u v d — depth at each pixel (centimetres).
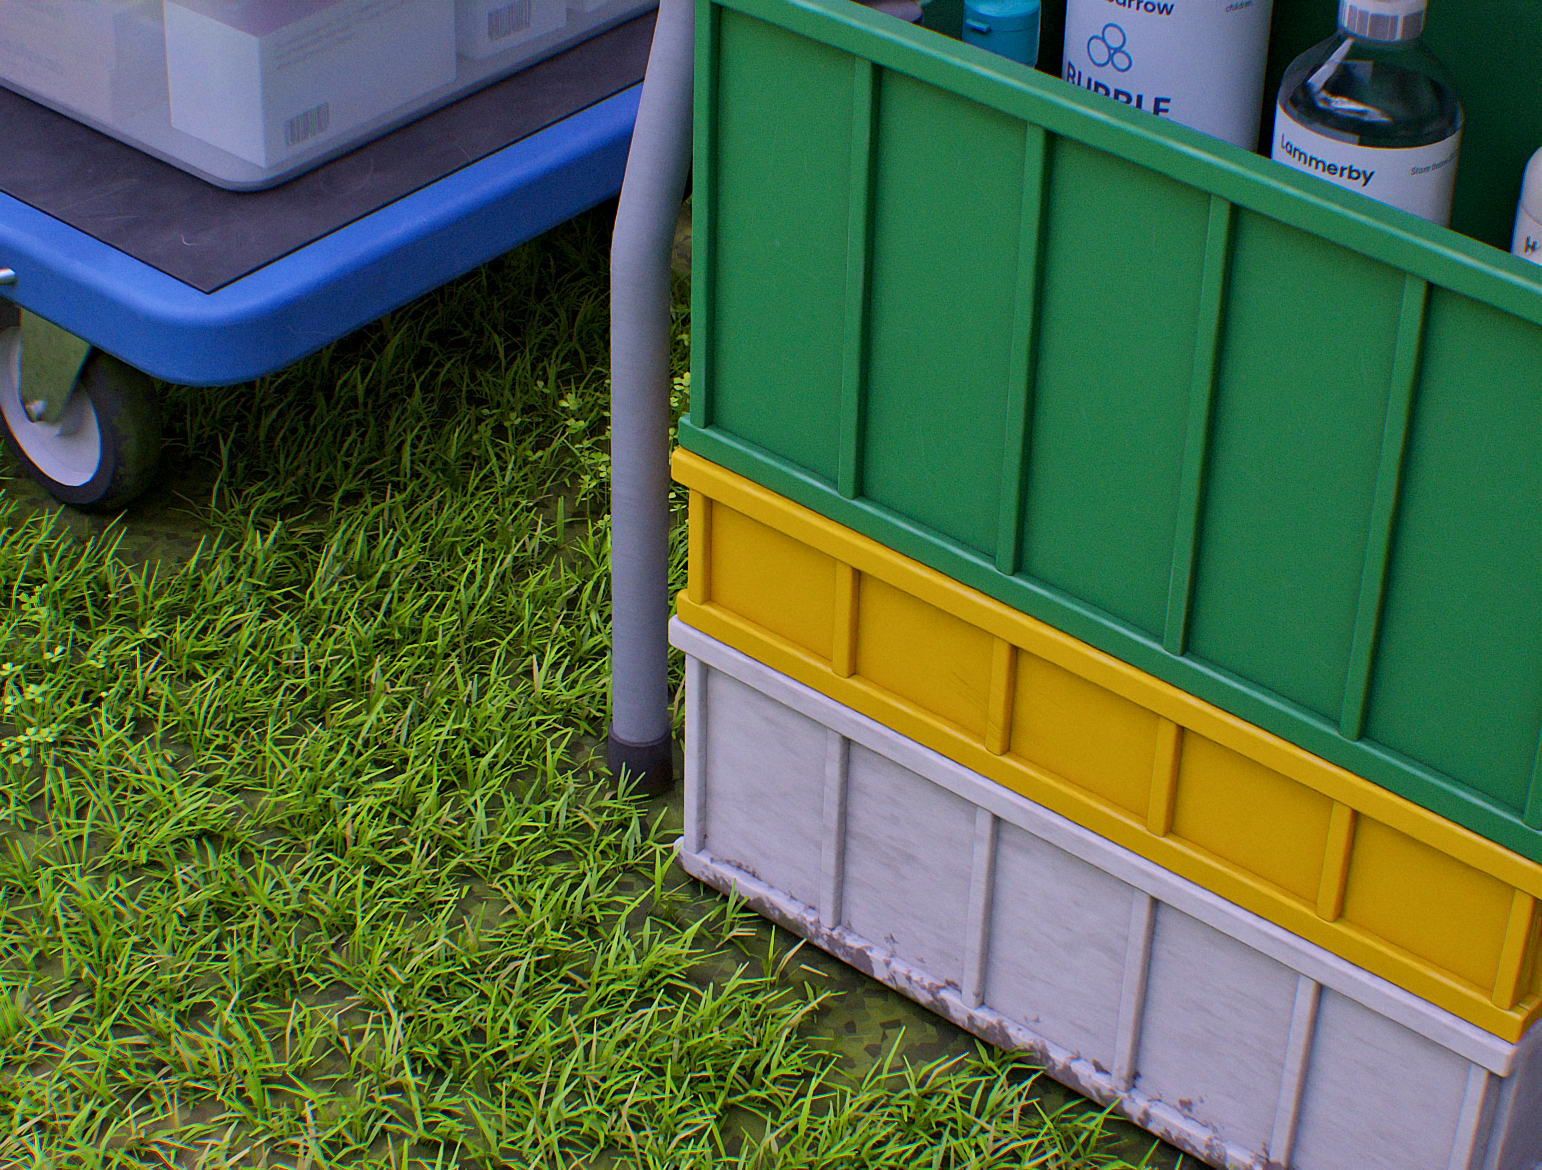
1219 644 115.3
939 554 122.0
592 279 181.9
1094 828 122.8
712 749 137.0
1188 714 116.7
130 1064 129.9
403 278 151.7
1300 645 112.8
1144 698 117.8
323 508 165.3
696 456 128.9
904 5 119.7
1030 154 110.5
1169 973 124.4
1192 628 115.9
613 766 146.1
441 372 171.6
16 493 165.8
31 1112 127.4
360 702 148.4
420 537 158.4
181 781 144.1
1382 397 105.7
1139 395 112.8
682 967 134.6
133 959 136.5
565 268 186.2
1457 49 131.0
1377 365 105.3
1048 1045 130.4
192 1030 131.7
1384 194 125.6
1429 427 104.9
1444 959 114.6
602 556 161.7
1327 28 134.9
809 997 133.7
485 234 155.1
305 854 140.6
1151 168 107.0
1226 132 132.7
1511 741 108.2
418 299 179.1
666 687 144.2
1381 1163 121.1
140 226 150.2
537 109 160.8
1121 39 130.4
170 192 153.0
